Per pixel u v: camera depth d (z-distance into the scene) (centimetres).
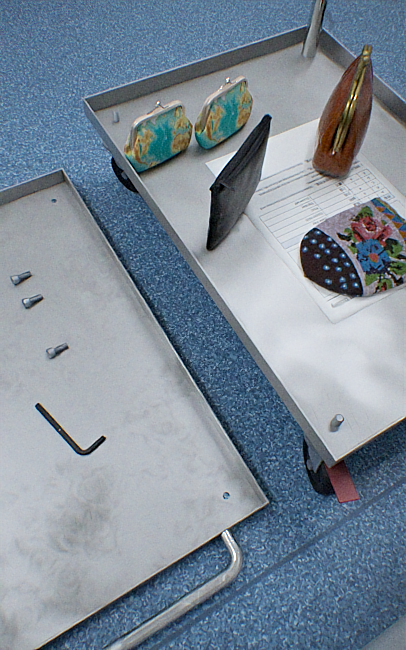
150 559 59.1
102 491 62.5
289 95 81.3
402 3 117.3
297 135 76.9
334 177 73.1
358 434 55.0
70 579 57.7
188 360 71.7
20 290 75.7
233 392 69.7
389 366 59.1
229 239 66.9
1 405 67.1
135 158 68.9
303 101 80.8
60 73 100.2
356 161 74.8
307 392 57.1
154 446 65.4
